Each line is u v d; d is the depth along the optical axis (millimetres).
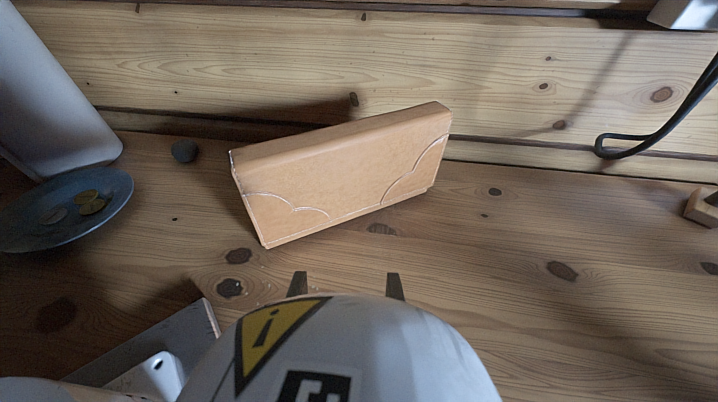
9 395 98
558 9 240
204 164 334
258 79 318
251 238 254
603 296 214
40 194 275
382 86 301
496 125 315
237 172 168
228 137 391
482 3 237
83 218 265
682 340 191
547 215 275
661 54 240
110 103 379
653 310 206
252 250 244
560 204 286
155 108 374
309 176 196
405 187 261
